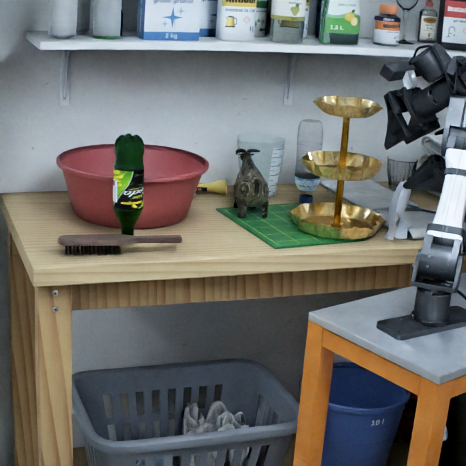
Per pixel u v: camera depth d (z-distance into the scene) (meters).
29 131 2.306
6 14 2.199
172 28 2.135
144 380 2.496
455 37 2.398
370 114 2.089
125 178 1.939
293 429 2.251
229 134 2.485
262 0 2.310
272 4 2.227
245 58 2.436
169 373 2.516
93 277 1.882
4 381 2.481
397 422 2.448
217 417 2.457
